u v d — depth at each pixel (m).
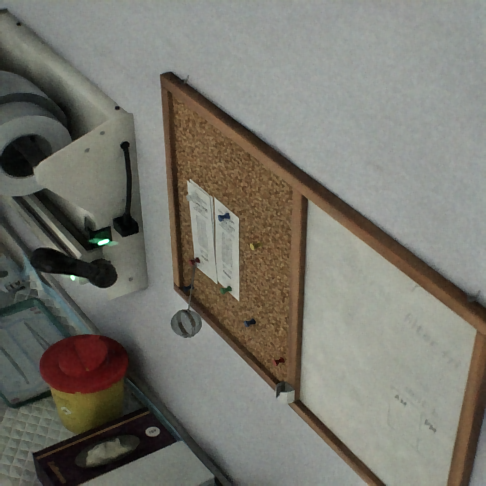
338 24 1.051
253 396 1.590
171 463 1.784
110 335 2.077
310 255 1.259
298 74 1.148
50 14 1.696
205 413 1.793
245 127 1.293
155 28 1.398
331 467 1.455
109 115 1.578
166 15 1.357
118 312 1.981
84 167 1.576
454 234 1.022
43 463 1.839
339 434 1.375
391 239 1.108
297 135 1.198
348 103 1.089
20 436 1.980
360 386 1.278
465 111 0.941
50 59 1.715
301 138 1.193
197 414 1.828
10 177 1.641
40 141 1.670
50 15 1.698
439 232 1.041
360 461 1.350
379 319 1.182
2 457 1.940
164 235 1.645
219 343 1.624
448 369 1.103
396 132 1.038
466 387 1.071
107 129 1.557
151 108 1.505
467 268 1.025
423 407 1.174
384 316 1.170
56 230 1.744
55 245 1.754
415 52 0.968
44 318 2.230
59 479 1.810
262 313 1.427
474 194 0.974
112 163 1.598
